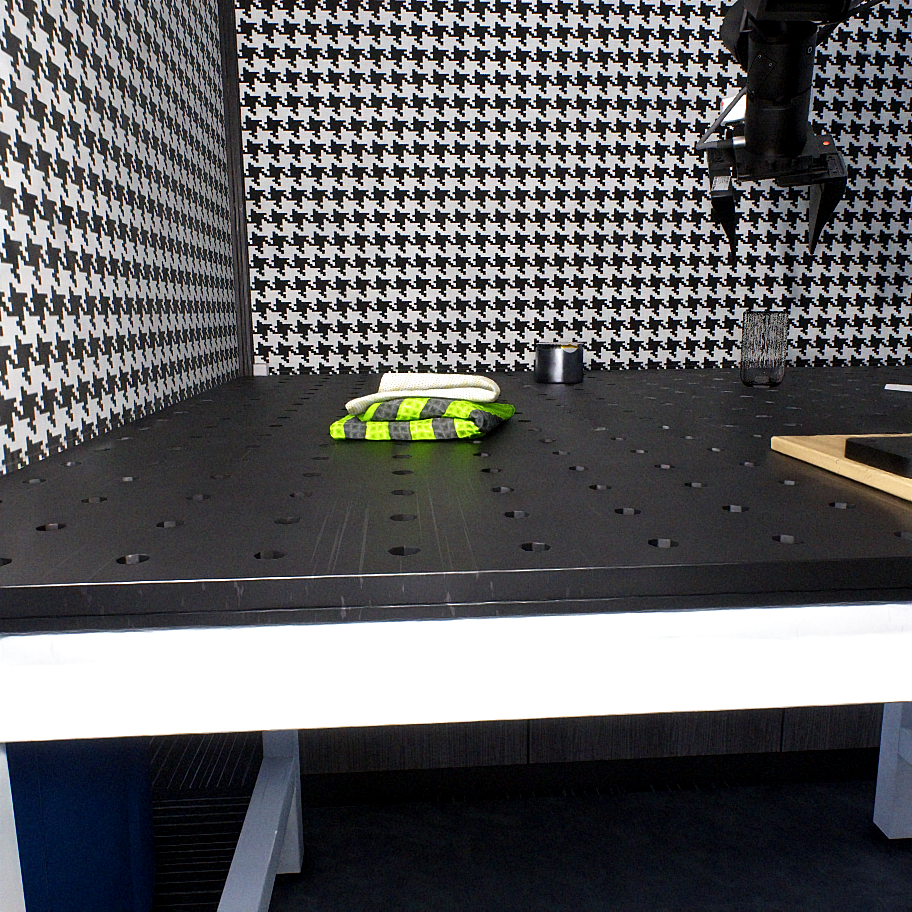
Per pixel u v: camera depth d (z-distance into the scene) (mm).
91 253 604
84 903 1026
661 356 1207
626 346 1200
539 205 1154
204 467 481
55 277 539
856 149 1171
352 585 284
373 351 1175
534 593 290
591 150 1145
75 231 575
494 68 1116
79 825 1006
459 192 1143
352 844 1350
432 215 1146
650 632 308
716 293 1195
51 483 440
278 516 365
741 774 1522
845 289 1208
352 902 1218
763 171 761
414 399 567
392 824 1401
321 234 1140
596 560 297
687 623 308
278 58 1094
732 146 790
